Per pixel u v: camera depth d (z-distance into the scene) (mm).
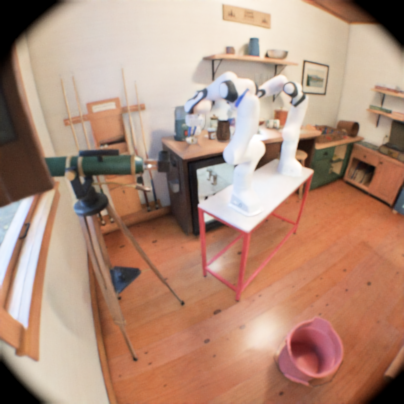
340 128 2749
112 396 871
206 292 1555
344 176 2894
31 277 638
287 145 1497
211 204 1264
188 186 1713
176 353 1164
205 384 1001
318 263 1723
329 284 1527
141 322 1343
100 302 1464
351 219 2217
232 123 2064
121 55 1392
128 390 952
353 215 2279
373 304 1308
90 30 1173
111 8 1144
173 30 1451
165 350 1180
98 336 1159
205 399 927
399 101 2040
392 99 2119
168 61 1588
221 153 1697
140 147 1894
